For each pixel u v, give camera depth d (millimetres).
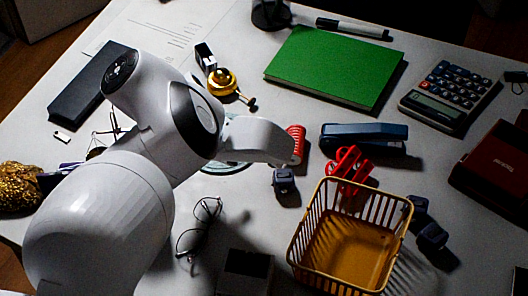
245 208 1090
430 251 973
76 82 1300
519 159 978
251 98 1197
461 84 1142
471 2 1228
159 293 1028
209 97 891
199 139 770
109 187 529
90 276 489
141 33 1382
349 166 1053
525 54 2101
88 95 1273
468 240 988
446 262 974
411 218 1006
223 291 948
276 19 1331
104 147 1169
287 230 1052
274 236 1050
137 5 1436
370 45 1225
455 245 987
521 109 1106
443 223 1011
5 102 2395
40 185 1058
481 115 1113
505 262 958
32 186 1159
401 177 1071
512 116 1101
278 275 1010
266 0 1373
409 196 1008
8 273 1970
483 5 2227
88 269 488
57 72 1359
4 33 2623
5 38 2604
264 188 1106
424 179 1061
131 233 509
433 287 956
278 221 1064
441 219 1016
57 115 1268
